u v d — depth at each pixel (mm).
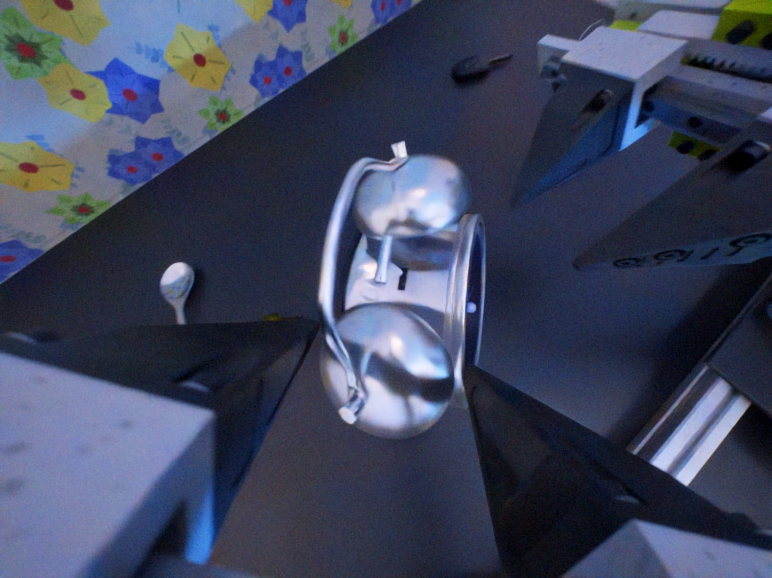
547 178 128
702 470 230
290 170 377
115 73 293
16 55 242
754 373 219
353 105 406
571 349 271
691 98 101
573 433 62
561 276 295
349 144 382
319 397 279
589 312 281
